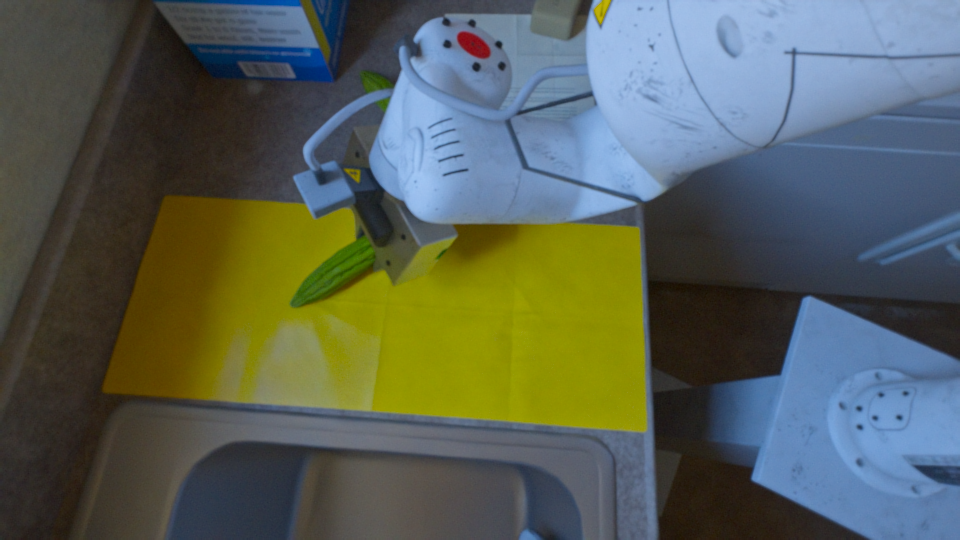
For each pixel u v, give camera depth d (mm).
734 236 1042
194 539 490
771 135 142
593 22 158
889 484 443
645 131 157
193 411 482
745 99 131
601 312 517
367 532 714
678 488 1292
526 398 487
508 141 269
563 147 291
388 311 517
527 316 515
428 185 256
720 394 734
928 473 394
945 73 105
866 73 111
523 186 279
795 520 1266
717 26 123
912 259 1066
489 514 721
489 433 474
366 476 739
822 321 504
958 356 1405
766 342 1421
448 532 714
